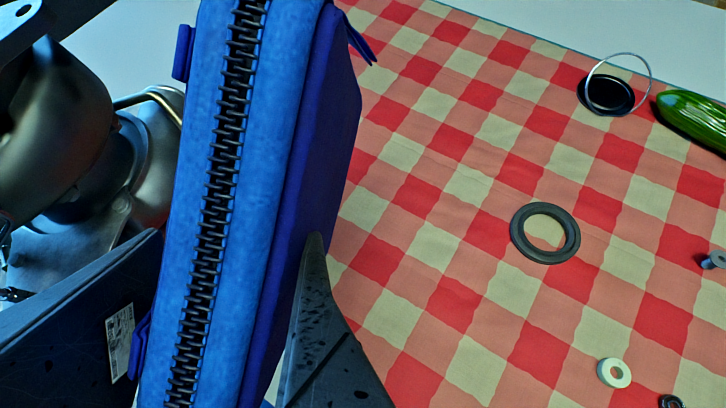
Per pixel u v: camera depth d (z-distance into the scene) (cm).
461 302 29.9
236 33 6.7
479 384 27.3
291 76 6.6
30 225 29.9
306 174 7.9
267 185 7.0
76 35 46.6
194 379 7.4
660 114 36.8
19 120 20.7
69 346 6.7
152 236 9.1
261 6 6.9
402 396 27.1
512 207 33.5
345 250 32.3
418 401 26.9
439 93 39.9
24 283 26.4
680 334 28.3
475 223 33.0
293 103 6.8
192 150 6.8
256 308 7.7
